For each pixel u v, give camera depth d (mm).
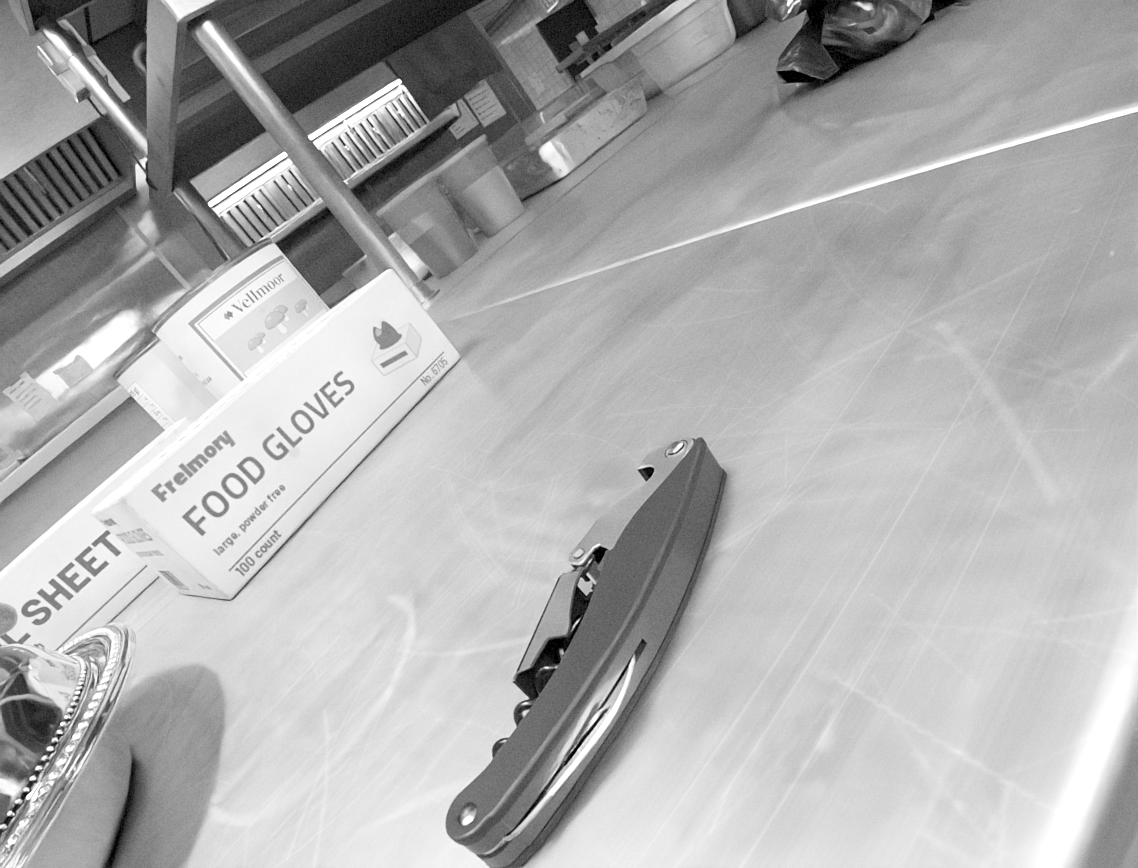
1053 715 88
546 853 121
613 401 271
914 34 481
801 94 547
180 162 1415
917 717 100
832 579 133
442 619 215
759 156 456
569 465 249
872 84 432
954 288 186
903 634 113
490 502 265
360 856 149
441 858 135
